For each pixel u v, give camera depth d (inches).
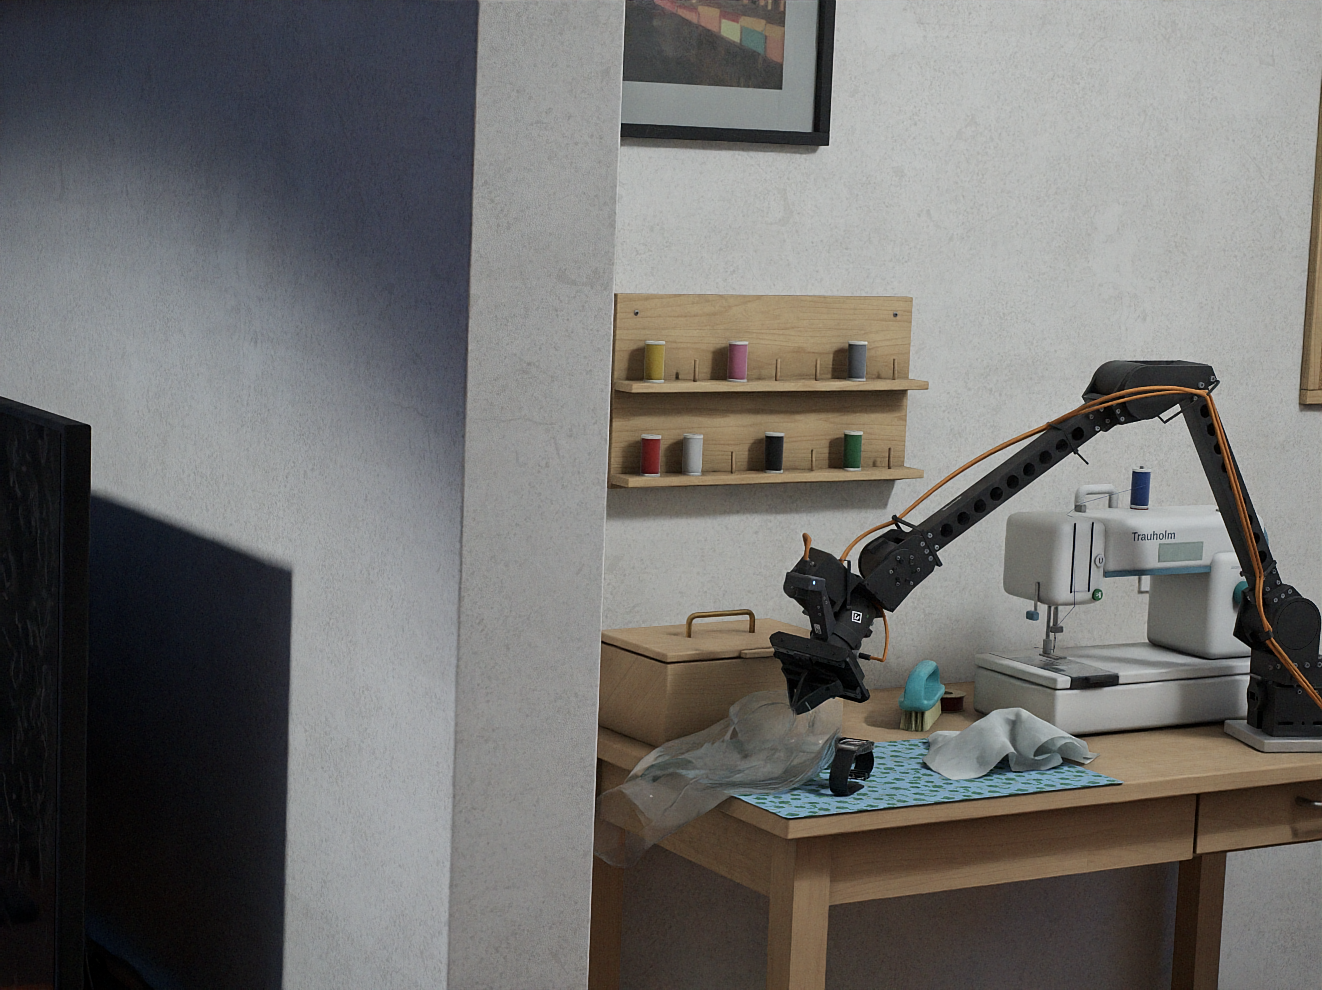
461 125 93.17
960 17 148.38
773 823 120.86
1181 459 160.68
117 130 123.92
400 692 98.84
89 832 130.28
